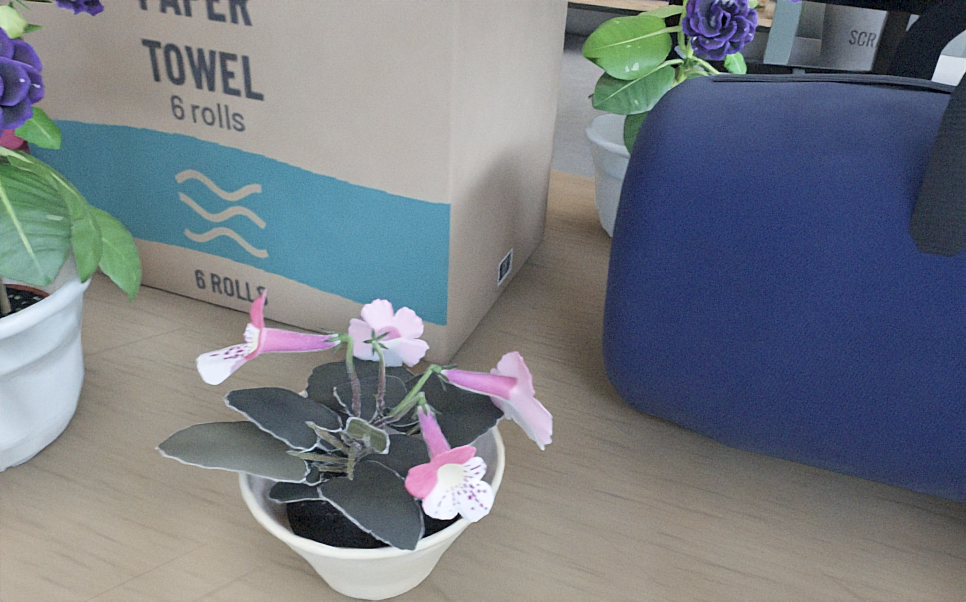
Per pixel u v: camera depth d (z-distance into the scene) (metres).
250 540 0.362
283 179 0.474
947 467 0.352
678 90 0.412
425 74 0.409
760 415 0.371
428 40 0.400
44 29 0.487
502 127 0.501
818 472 0.436
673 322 0.372
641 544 0.378
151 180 0.514
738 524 0.395
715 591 0.355
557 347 0.533
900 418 0.344
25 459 0.396
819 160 0.342
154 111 0.486
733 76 0.415
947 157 0.314
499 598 0.343
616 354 0.407
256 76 0.447
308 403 0.324
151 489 0.386
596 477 0.418
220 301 0.543
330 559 0.289
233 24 0.436
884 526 0.401
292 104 0.447
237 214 0.501
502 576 0.354
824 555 0.380
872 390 0.343
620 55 0.610
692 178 0.356
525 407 0.329
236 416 0.442
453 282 0.475
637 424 0.463
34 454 0.400
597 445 0.443
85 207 0.377
